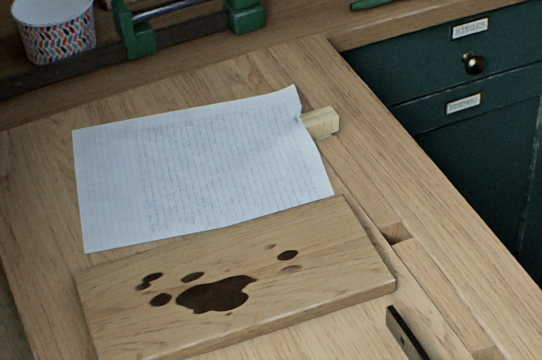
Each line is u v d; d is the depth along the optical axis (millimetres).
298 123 1173
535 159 1790
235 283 1008
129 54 1315
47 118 1221
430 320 1000
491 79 1595
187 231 1085
